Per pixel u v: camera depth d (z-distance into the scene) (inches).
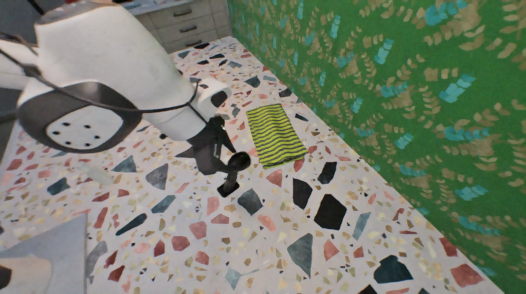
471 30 12.46
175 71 9.36
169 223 23.55
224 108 35.49
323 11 22.22
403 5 15.12
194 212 24.20
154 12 65.80
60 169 29.19
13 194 27.05
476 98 13.71
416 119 18.19
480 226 17.33
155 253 21.65
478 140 14.68
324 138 30.14
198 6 71.24
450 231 20.22
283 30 30.84
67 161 30.03
